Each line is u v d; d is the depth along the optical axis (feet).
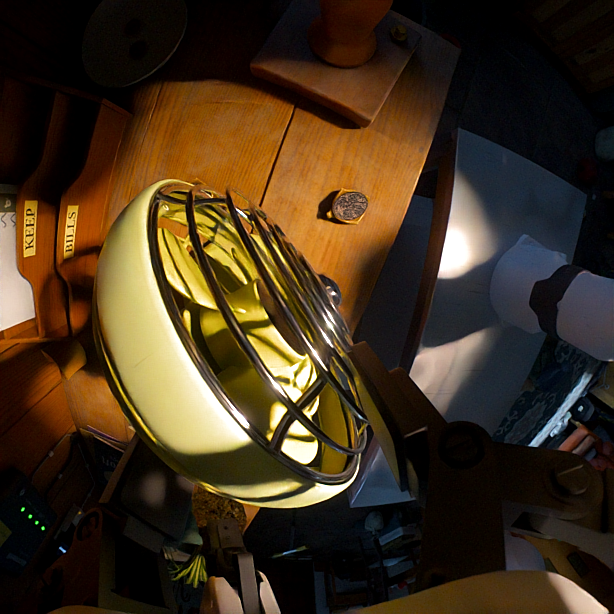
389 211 0.814
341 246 0.866
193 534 1.212
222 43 0.534
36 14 0.267
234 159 0.728
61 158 0.499
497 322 1.290
